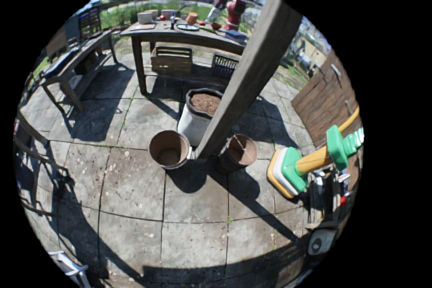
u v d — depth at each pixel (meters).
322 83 1.040
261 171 1.193
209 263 0.783
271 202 1.066
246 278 0.707
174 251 0.806
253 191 1.095
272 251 0.840
